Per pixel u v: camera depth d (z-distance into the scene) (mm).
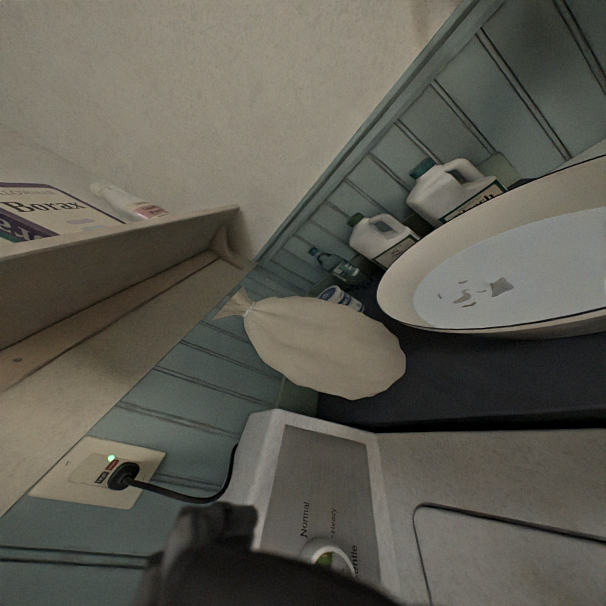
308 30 387
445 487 225
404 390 341
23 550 196
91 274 305
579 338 226
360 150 500
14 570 187
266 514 215
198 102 492
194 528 61
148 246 377
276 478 242
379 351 325
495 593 160
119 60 460
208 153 570
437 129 457
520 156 468
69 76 496
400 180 542
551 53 361
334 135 495
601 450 171
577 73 372
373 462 289
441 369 318
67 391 286
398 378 352
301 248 751
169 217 387
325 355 294
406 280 446
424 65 388
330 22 376
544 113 414
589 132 423
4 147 541
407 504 240
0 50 481
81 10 415
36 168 551
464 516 199
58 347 302
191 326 468
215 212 520
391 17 361
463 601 168
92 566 208
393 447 293
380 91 429
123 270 368
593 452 173
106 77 486
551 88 390
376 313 556
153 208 505
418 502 234
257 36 402
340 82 429
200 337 461
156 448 295
